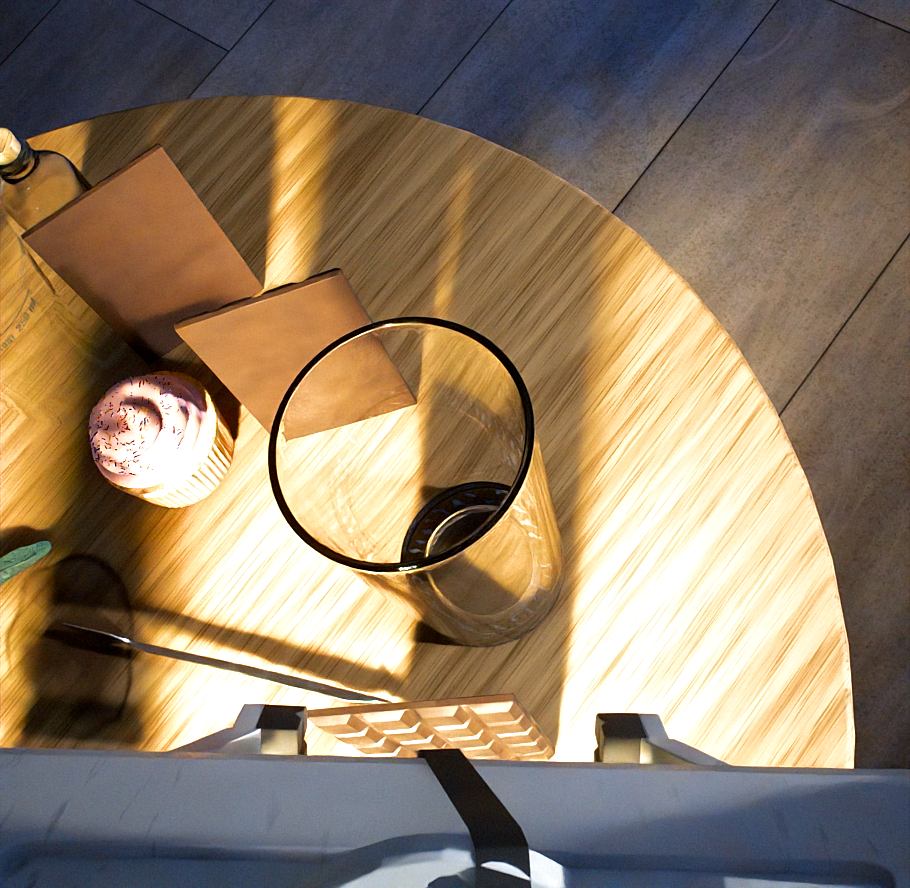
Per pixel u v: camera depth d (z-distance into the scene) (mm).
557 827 214
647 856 205
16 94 1761
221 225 654
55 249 536
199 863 204
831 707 497
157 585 583
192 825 211
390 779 230
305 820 214
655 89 1529
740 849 208
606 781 231
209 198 663
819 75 1486
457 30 1632
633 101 1530
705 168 1472
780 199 1434
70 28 1787
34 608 592
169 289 595
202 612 573
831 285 1380
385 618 552
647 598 530
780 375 1353
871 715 1202
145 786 224
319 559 570
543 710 522
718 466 545
